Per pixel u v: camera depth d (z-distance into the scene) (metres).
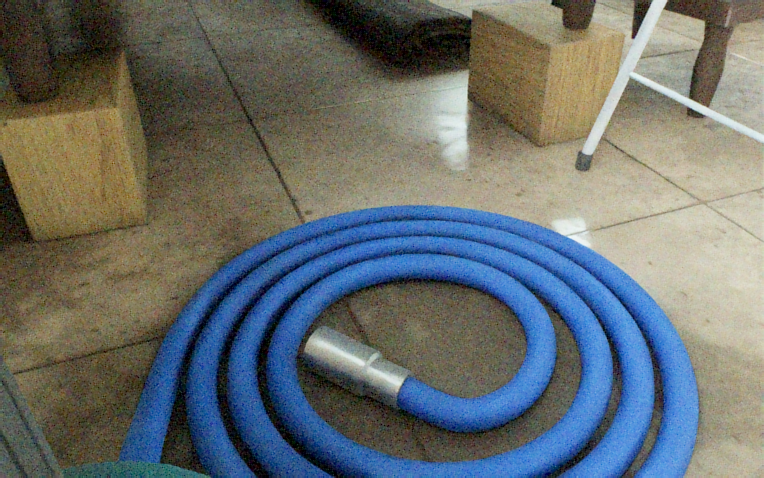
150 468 0.196
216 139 0.919
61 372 0.542
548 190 0.791
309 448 0.456
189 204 0.769
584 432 0.460
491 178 0.817
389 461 0.437
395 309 0.606
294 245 0.670
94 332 0.583
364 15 1.286
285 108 1.011
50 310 0.609
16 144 0.642
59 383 0.531
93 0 1.586
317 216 0.745
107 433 0.489
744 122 0.954
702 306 0.607
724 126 0.943
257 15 1.461
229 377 0.507
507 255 0.635
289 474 0.431
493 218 0.694
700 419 0.496
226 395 0.519
